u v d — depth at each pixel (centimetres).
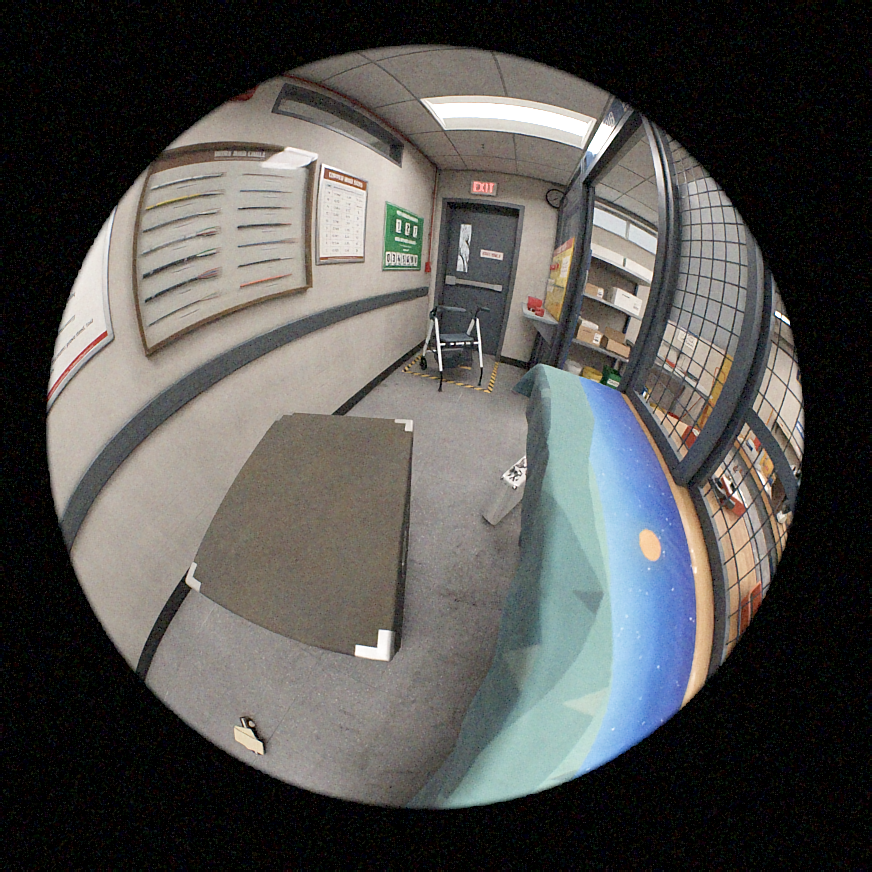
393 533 41.6
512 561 104.5
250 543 34.4
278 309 98.3
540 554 21.5
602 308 214.0
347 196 98.1
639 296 178.9
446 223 228.6
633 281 166.5
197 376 64.6
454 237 249.0
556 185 141.3
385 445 60.4
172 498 58.9
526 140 75.5
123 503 30.7
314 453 55.9
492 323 305.1
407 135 94.3
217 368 73.8
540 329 174.7
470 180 176.4
